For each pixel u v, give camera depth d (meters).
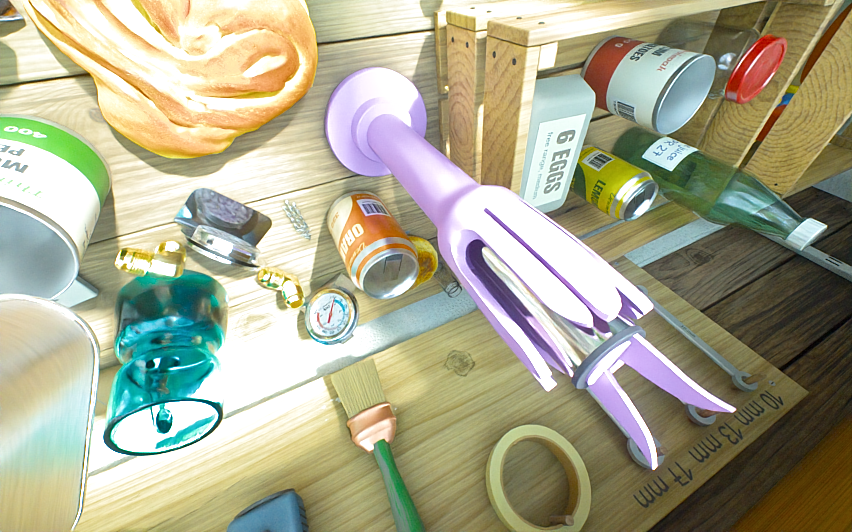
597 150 0.445
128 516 0.347
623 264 0.596
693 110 0.360
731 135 0.450
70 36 0.182
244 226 0.330
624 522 0.333
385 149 0.270
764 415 0.403
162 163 0.269
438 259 0.493
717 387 0.430
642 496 0.348
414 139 0.257
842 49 0.415
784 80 0.384
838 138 0.655
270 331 0.431
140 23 0.189
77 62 0.194
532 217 0.164
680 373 0.118
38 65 0.208
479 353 0.475
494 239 0.160
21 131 0.203
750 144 0.438
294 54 0.228
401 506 0.322
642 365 0.129
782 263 0.626
